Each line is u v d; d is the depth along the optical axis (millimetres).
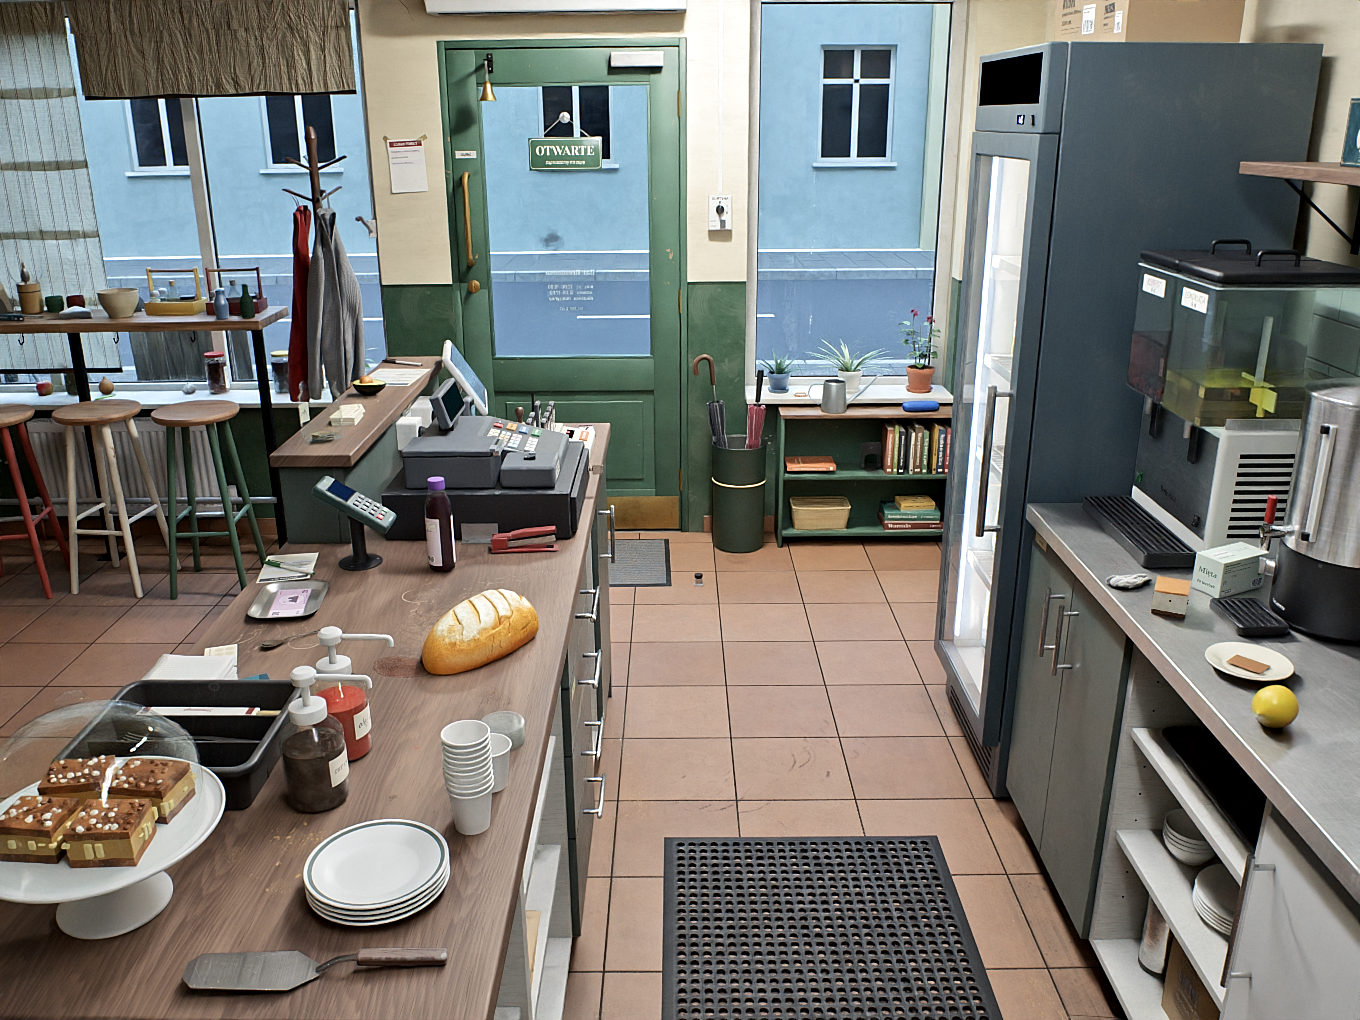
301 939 1240
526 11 4220
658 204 4605
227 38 4417
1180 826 2199
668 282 4711
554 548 2363
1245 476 2213
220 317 4412
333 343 4402
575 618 2351
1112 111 2448
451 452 2390
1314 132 2517
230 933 1248
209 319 4428
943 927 2570
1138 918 2342
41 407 4800
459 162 4554
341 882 1288
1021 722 2807
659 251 4669
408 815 1464
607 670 3411
